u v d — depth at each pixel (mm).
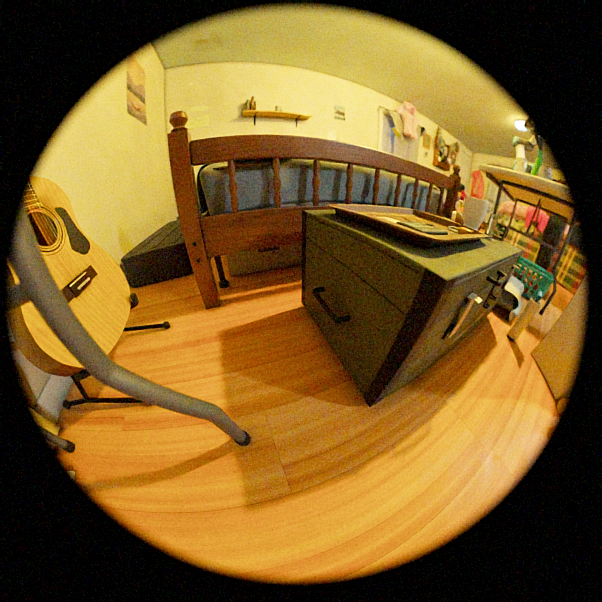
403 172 632
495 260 227
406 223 285
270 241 628
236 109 1509
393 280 233
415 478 202
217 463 248
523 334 447
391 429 302
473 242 321
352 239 303
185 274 891
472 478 157
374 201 683
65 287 207
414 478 203
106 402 274
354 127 2058
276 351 504
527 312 366
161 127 1211
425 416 310
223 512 167
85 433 200
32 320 116
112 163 597
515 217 1334
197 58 854
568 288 754
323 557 105
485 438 216
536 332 435
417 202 827
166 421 302
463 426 262
